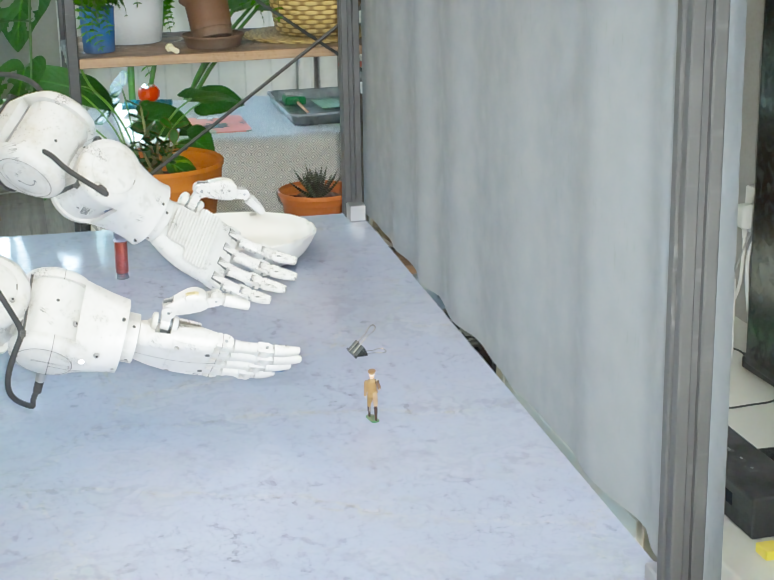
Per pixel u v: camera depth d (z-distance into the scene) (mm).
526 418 1760
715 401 1295
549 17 1631
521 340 1806
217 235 1859
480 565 1422
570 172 1601
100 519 1528
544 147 1681
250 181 3804
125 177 1761
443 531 1490
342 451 1679
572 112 1579
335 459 1659
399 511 1534
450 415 1773
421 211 2223
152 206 1782
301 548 1461
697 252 1232
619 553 1440
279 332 2063
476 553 1445
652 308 1419
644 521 1491
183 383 1886
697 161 1202
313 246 2464
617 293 1492
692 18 1170
